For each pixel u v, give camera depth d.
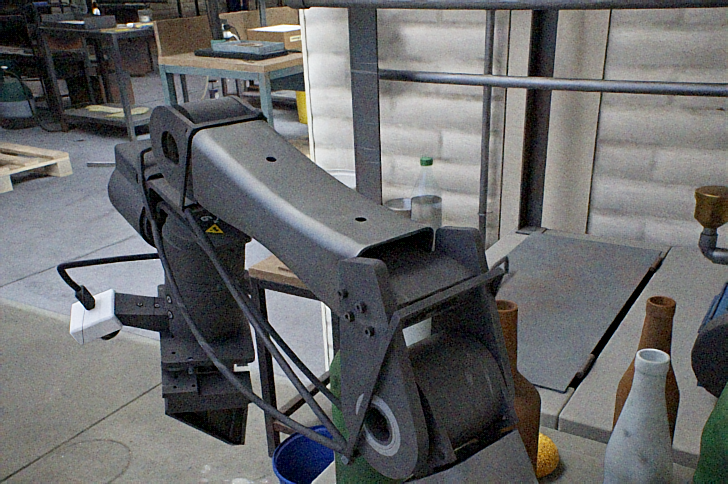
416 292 0.398
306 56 2.160
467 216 2.105
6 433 2.469
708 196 1.231
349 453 0.434
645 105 1.768
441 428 0.397
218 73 3.920
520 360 1.278
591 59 1.780
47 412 2.571
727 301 1.164
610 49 1.756
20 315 3.262
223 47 3.993
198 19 4.249
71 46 7.396
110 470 2.273
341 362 0.422
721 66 1.664
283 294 3.393
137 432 2.446
